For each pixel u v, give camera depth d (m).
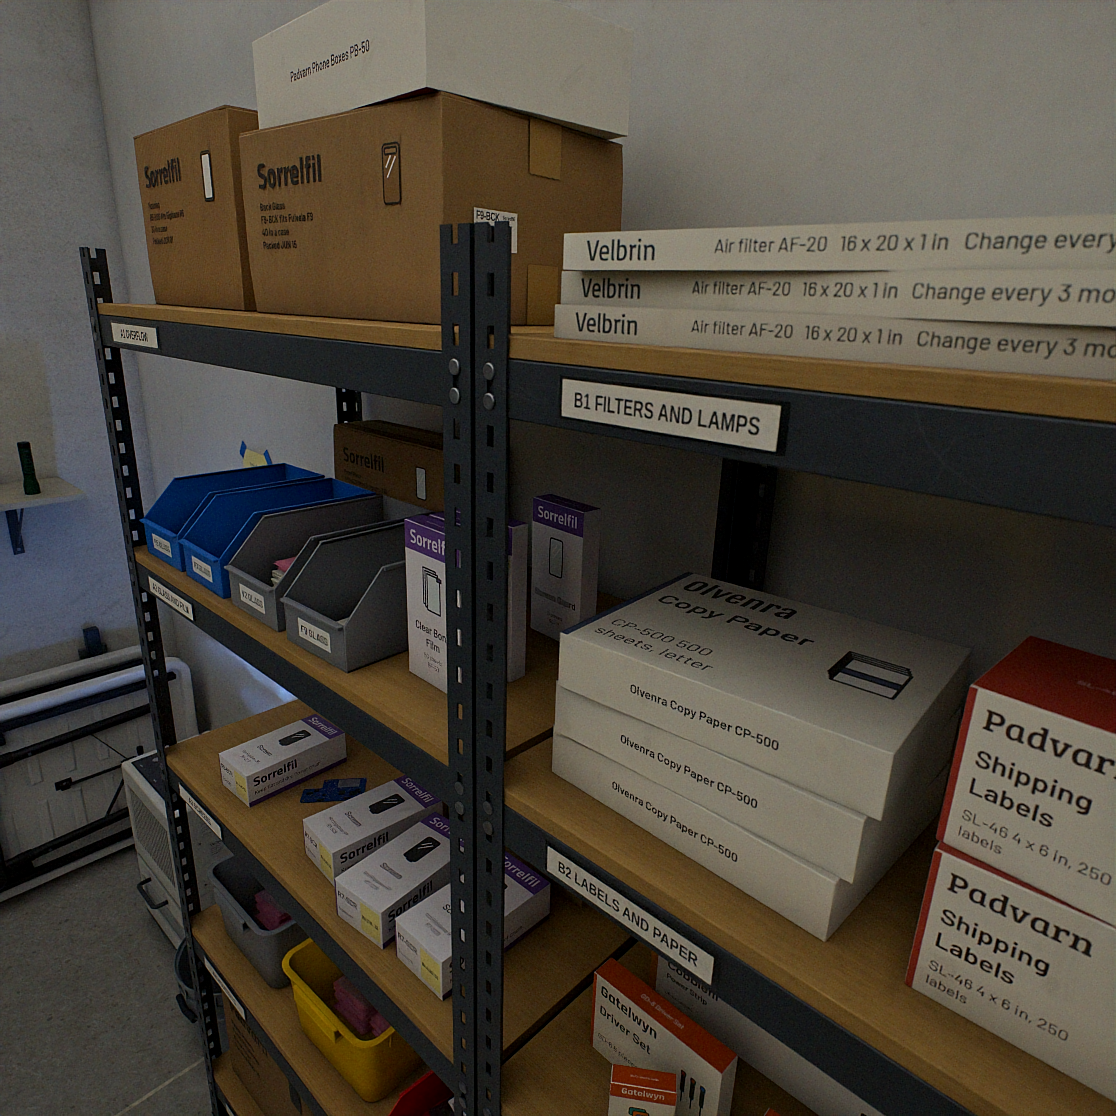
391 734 0.821
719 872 0.601
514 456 1.308
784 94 0.872
